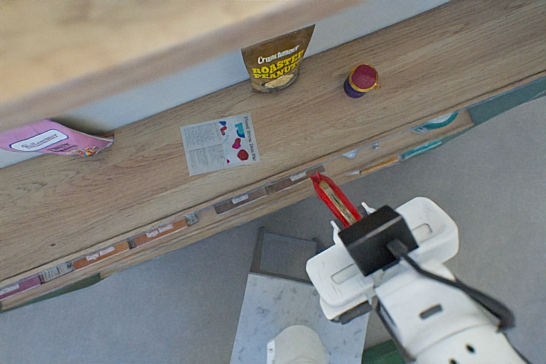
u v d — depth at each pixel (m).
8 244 0.551
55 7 0.112
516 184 1.488
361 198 1.470
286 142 0.569
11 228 0.553
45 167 0.558
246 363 0.677
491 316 1.459
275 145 0.568
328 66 0.577
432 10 0.585
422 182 1.480
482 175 1.487
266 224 1.456
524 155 1.495
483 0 0.588
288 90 0.573
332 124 0.572
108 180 0.559
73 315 1.421
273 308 0.684
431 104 0.578
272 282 0.686
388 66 0.579
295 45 0.421
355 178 1.329
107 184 0.559
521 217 1.482
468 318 0.207
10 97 0.111
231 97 0.570
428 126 0.841
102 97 0.131
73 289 1.129
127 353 1.418
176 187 0.561
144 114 0.551
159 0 0.113
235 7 0.114
